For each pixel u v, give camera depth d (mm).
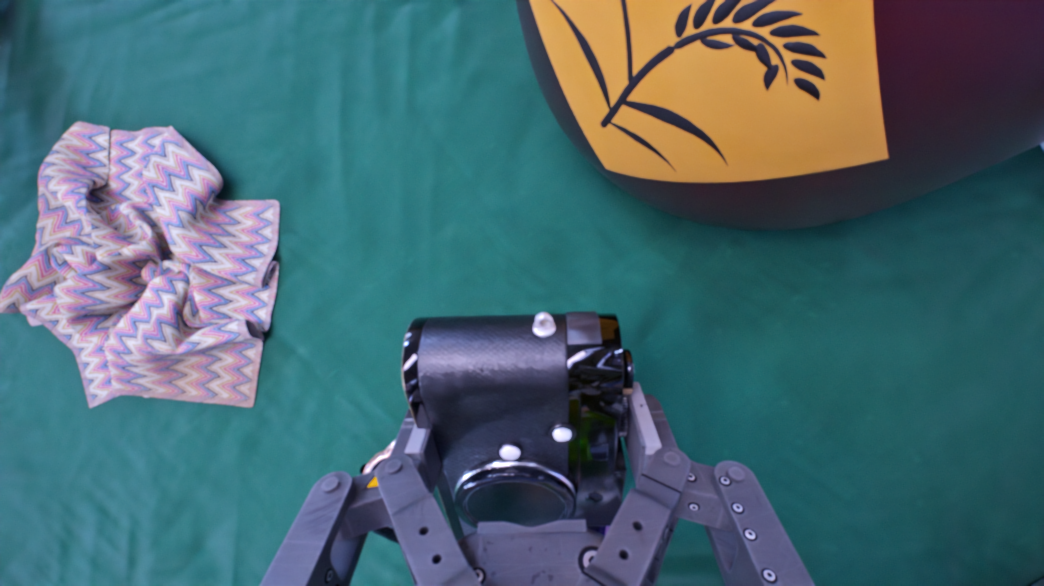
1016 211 244
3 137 344
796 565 100
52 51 343
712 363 261
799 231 259
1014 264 242
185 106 323
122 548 307
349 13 309
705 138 140
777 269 259
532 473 153
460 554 100
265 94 314
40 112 340
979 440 239
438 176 292
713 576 253
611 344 132
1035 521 233
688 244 267
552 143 283
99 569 308
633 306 269
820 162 133
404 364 134
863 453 247
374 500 127
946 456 241
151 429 310
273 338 301
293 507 291
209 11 325
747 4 92
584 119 184
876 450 246
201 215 294
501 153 287
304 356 297
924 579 239
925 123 109
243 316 303
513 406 139
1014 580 233
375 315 292
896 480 243
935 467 241
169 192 282
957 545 237
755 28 96
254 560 293
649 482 123
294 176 307
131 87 330
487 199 286
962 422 241
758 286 260
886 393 247
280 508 292
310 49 311
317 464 291
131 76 331
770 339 257
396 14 304
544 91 214
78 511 314
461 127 292
